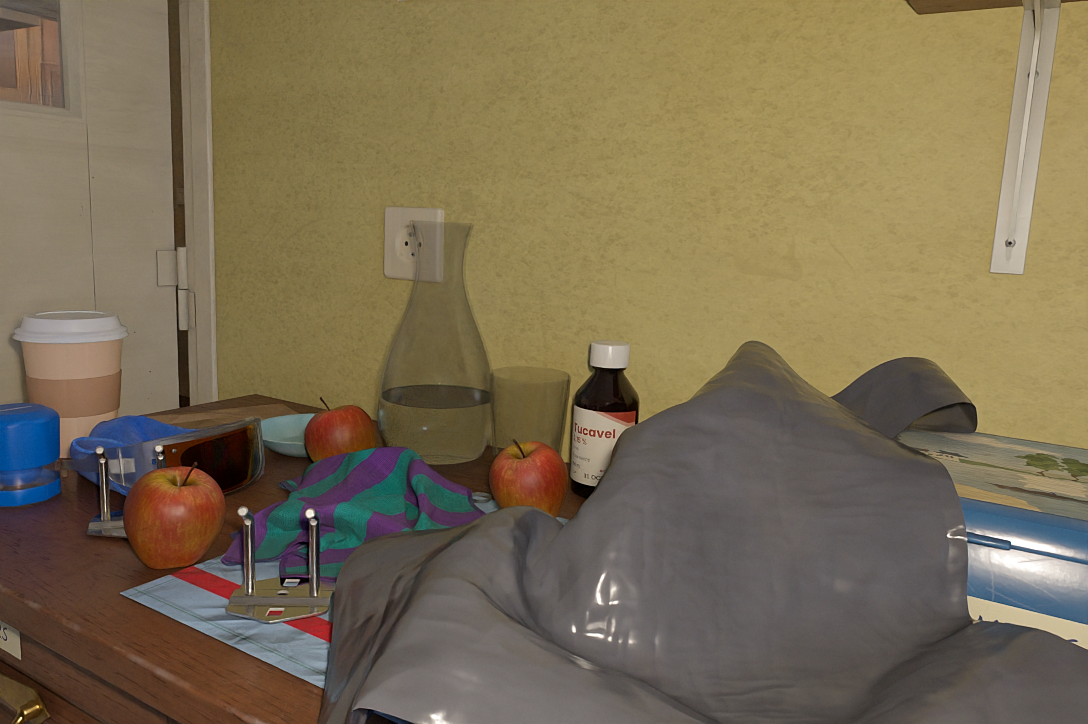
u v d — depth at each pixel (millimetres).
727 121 694
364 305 940
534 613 376
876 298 648
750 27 675
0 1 3978
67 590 495
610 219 763
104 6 978
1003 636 353
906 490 422
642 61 728
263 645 440
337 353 972
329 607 486
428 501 615
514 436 849
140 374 1075
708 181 709
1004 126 589
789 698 358
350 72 910
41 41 5203
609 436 683
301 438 833
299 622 467
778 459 434
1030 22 571
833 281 664
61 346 723
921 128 617
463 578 334
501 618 319
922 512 414
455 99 839
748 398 455
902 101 622
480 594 328
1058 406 591
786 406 456
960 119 603
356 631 376
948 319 623
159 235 1073
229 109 1022
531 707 293
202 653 432
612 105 748
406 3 858
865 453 437
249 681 409
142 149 1039
